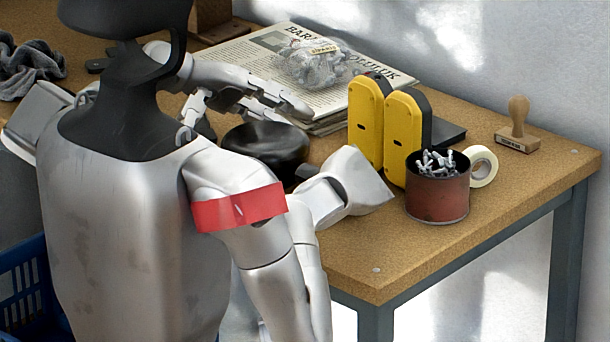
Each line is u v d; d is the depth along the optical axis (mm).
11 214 3278
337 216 2052
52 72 2553
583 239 2539
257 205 1855
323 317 1960
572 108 2485
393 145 2308
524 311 2709
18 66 2548
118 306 1962
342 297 2199
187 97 2544
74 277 1979
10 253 3117
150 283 1915
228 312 3160
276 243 1878
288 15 2752
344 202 2088
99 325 1999
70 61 2628
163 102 2526
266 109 2407
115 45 2685
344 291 2191
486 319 2767
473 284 2752
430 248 2212
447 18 2556
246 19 2813
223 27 2734
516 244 2660
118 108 1866
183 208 1869
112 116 1867
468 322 2795
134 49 1918
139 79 1871
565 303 2568
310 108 2378
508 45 2508
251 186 1854
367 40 2671
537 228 2621
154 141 1867
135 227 1880
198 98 2325
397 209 2293
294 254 1908
